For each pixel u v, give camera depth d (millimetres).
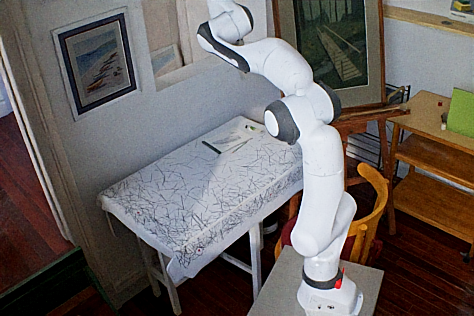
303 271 1327
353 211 1220
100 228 2041
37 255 1913
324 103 1074
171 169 1966
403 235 2541
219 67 2191
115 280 2245
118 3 1650
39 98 1545
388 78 2738
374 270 1472
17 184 2425
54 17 1486
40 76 1515
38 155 1671
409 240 2501
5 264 1878
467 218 2342
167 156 2057
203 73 2130
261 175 1864
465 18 2107
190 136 2237
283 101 1066
